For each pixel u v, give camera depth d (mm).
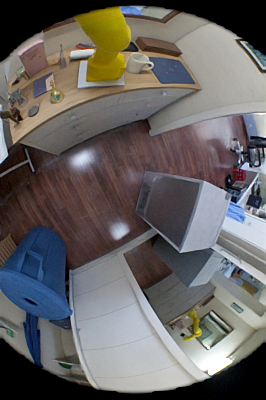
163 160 1509
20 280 408
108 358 305
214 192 751
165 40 262
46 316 526
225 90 363
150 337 481
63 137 656
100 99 405
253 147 1448
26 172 973
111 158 1292
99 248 1491
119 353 362
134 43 272
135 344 440
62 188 1180
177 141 1514
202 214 750
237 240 814
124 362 268
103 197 1364
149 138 1378
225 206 855
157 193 1149
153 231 1586
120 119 902
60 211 1223
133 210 1528
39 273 554
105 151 1251
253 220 969
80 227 1346
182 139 1534
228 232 907
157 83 404
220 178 2019
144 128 1326
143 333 529
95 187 1308
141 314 702
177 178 924
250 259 665
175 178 944
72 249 1366
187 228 755
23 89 197
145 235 1562
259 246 578
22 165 932
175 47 287
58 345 501
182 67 401
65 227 1280
